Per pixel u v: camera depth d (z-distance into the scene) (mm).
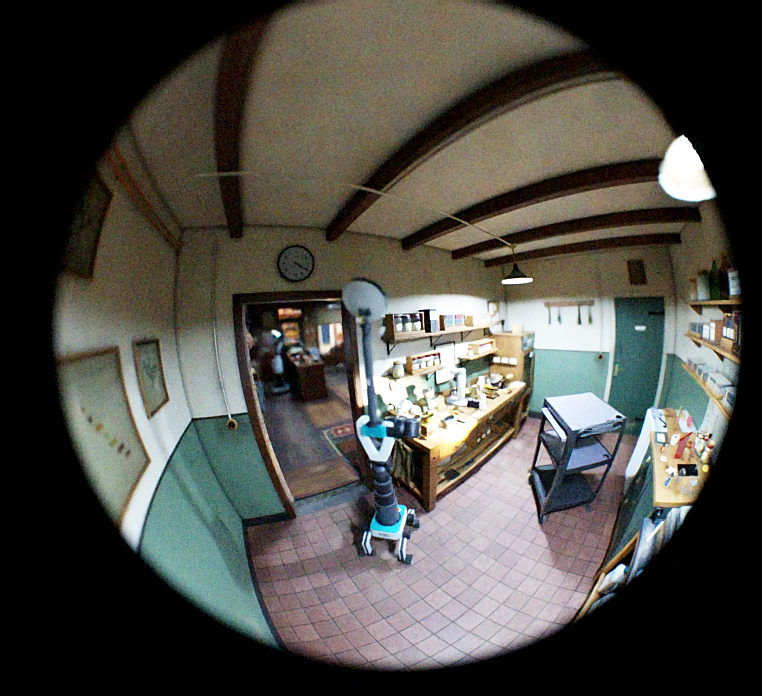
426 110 518
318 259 1615
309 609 384
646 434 814
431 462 1494
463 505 1551
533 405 3033
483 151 746
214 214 945
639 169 345
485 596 488
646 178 339
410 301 2167
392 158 817
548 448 1350
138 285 475
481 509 1443
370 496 1803
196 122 254
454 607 451
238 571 411
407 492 1854
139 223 379
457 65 277
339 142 679
